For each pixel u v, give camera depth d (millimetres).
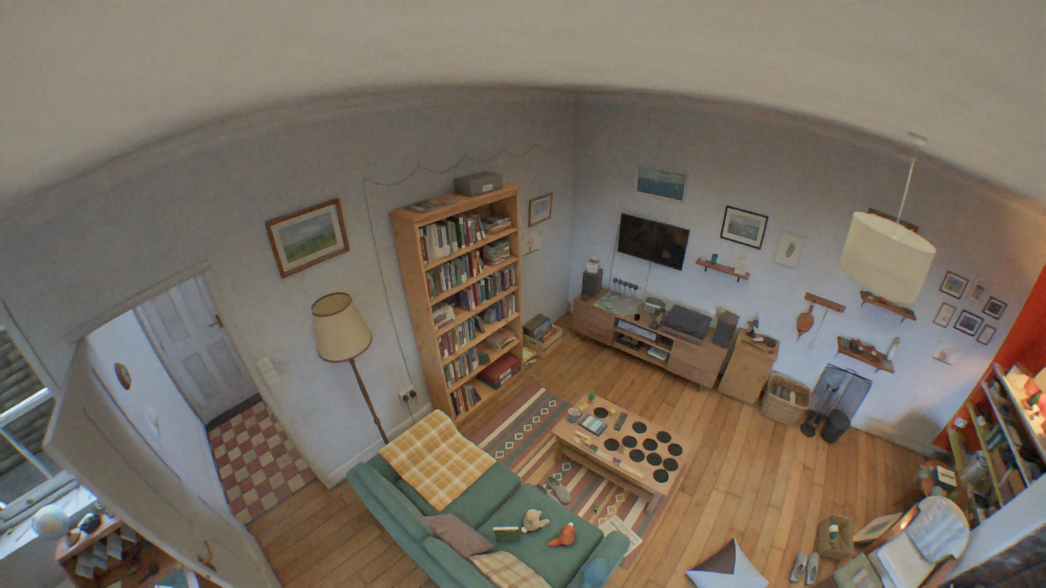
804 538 1760
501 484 2072
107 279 869
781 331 2876
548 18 405
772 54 418
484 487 2047
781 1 201
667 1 284
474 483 2071
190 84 337
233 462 2335
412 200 2270
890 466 2021
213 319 2584
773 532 1884
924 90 249
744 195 2673
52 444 349
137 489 731
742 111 2349
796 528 1855
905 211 1738
